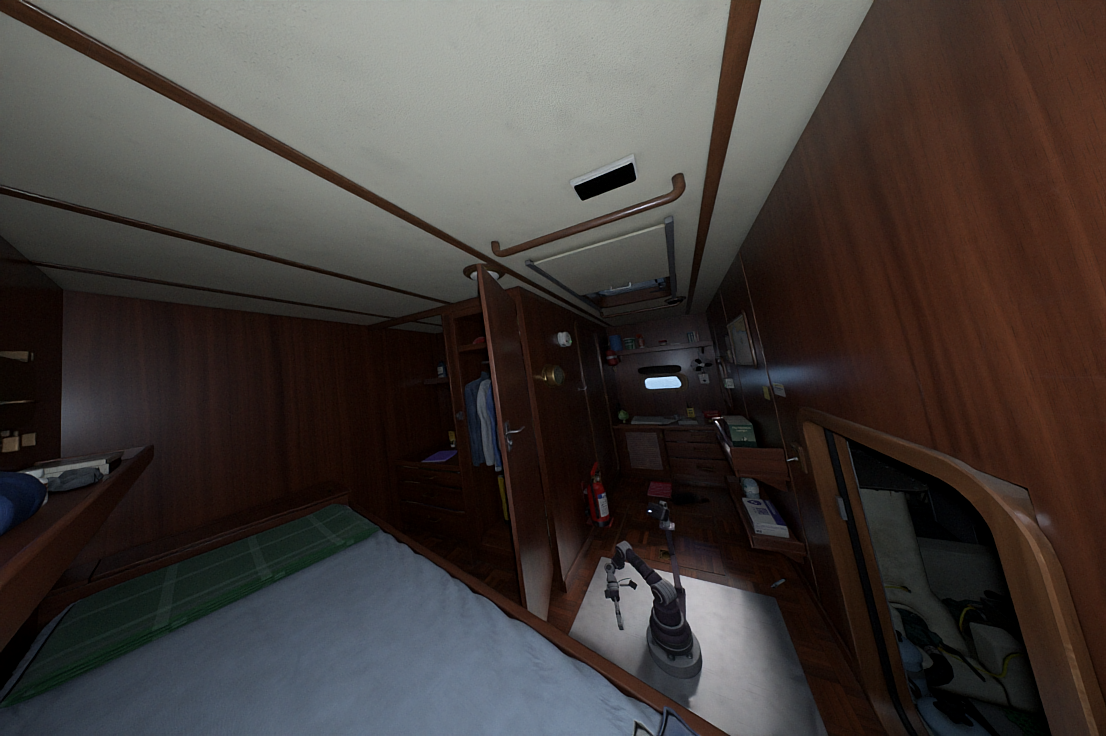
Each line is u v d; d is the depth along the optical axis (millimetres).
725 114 488
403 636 568
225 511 1179
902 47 327
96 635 617
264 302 1250
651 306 2077
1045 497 276
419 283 1186
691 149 570
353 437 1675
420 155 525
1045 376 258
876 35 356
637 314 2351
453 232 806
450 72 389
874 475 1363
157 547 955
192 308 1198
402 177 576
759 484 1607
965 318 317
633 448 2352
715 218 859
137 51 336
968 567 1457
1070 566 267
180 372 1139
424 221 735
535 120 474
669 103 464
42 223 618
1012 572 308
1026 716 982
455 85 407
